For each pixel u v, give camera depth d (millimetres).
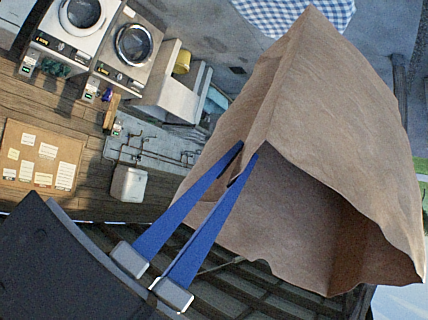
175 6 1904
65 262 77
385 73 1984
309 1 581
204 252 122
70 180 2220
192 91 2924
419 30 1172
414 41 1319
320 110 148
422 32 1170
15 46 1380
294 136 122
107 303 77
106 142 2578
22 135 1665
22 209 77
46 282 69
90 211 2537
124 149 2824
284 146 116
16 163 1640
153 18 2081
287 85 140
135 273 100
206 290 2394
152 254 111
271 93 168
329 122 149
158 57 2595
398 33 1347
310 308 2390
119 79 1916
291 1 608
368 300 1353
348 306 2073
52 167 2012
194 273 114
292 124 126
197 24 2169
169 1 1832
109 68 1816
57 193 2090
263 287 2743
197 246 123
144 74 2169
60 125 2042
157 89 2427
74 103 2137
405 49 1480
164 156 3422
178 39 2521
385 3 1124
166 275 110
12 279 61
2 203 1546
